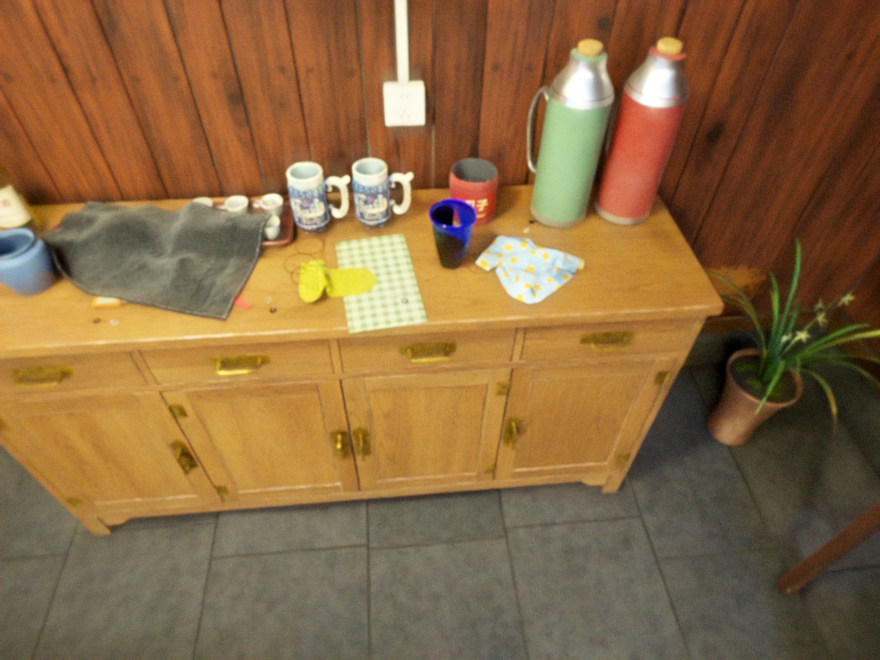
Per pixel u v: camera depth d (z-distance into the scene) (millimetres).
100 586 1636
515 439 1484
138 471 1497
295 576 1662
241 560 1690
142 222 1309
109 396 1257
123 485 1540
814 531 1778
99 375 1204
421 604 1617
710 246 1756
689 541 1750
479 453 1589
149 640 1545
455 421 1465
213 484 1586
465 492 1846
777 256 1819
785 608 1626
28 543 1714
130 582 1644
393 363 1266
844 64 1365
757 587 1663
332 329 1147
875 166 1594
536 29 1239
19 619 1575
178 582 1647
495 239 1341
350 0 1165
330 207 1325
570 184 1282
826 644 1565
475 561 1699
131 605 1603
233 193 1464
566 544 1737
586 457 1669
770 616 1611
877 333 1562
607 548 1731
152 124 1313
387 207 1327
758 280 1888
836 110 1453
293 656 1525
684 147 1490
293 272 1255
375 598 1626
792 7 1256
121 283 1218
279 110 1318
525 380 1359
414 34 1224
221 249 1276
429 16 1201
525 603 1623
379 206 1303
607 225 1383
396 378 1307
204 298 1190
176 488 1578
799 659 1540
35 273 1158
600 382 1399
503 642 1556
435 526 1769
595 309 1194
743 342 2128
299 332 1144
